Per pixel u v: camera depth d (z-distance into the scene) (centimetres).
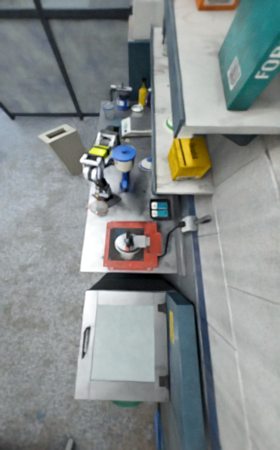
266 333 30.6
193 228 62.9
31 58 164.6
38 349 147.7
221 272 46.4
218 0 32.8
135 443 127.0
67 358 145.3
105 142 64.6
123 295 76.7
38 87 194.1
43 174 209.0
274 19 16.6
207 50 29.8
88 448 126.4
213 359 49.4
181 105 23.6
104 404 134.8
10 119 241.0
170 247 88.5
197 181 52.3
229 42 25.4
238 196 39.9
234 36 24.0
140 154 109.1
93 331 72.1
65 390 138.0
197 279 63.0
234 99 23.0
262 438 30.8
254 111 24.7
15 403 135.6
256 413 32.4
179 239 81.7
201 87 26.5
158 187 51.7
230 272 42.2
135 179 102.8
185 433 48.1
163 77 69.0
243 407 36.1
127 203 97.4
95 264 86.0
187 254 75.1
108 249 80.2
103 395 64.9
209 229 54.4
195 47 30.1
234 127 24.1
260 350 31.9
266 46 17.5
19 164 214.4
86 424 130.9
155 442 127.1
